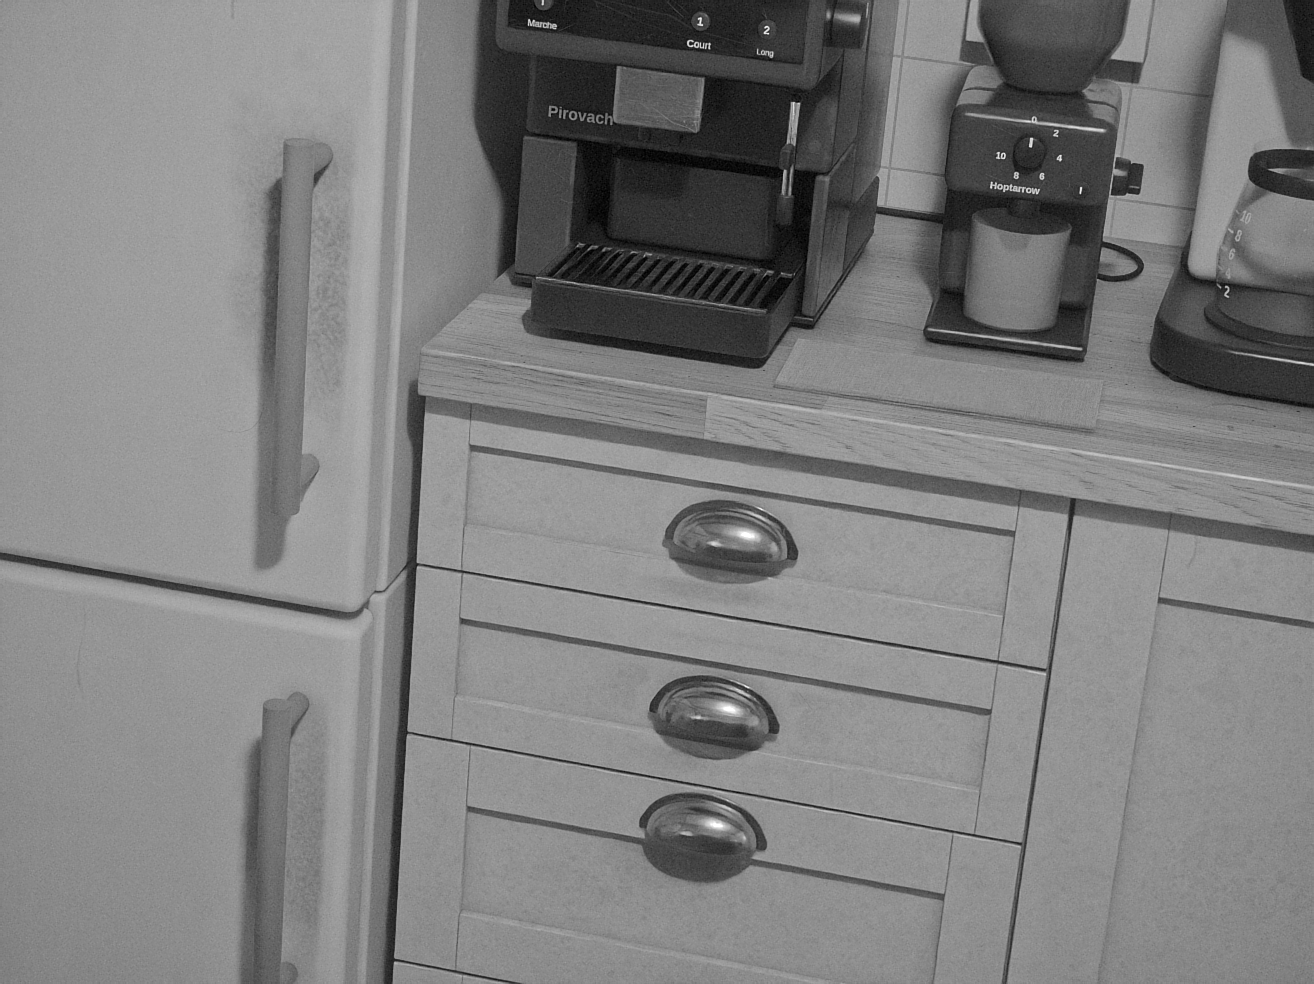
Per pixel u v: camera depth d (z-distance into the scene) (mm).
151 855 2307
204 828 2287
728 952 2305
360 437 2143
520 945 2340
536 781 2286
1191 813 2171
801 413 2109
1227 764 2152
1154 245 2619
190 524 2199
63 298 2161
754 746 2239
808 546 2173
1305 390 2193
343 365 2125
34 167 2131
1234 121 2313
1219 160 2326
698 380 2147
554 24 2131
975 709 2185
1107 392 2201
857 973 2284
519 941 2339
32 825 2325
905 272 2468
